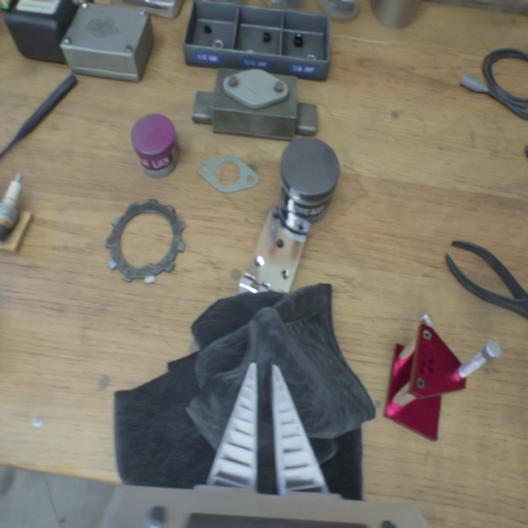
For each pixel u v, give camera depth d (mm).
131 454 300
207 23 577
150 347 367
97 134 477
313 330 356
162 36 564
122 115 492
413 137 503
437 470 334
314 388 269
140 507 125
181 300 389
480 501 325
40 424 332
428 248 431
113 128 482
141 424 315
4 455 321
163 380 347
